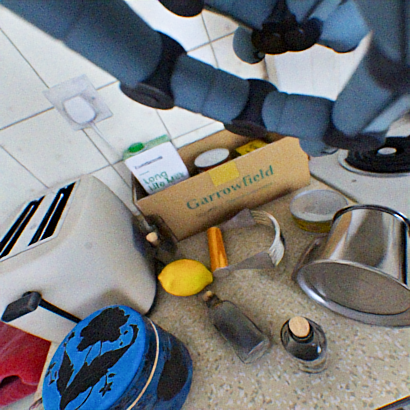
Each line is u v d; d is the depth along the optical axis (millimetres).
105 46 51
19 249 261
